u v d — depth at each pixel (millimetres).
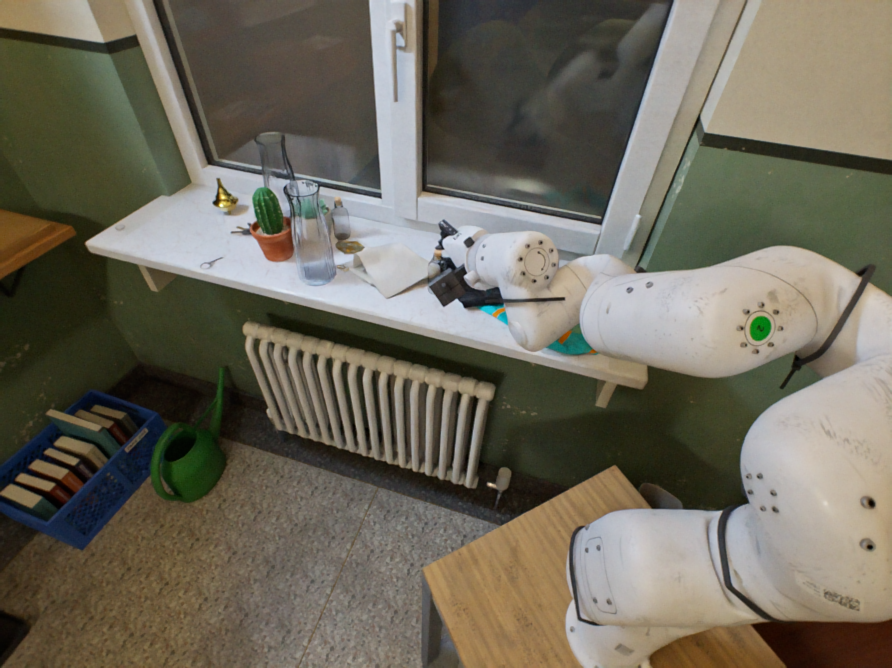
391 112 930
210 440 1575
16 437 1483
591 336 438
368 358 1210
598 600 430
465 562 755
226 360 1673
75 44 970
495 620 697
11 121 1177
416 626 1337
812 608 290
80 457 1502
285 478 1648
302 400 1388
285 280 966
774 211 788
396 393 1215
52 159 1228
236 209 1163
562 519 815
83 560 1421
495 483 1496
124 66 999
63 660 1240
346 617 1345
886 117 659
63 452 1513
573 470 1494
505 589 729
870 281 819
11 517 1471
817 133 696
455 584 730
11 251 1122
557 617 704
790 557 264
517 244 533
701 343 316
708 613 367
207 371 1772
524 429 1422
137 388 1892
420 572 1443
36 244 1166
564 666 659
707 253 872
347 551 1478
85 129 1122
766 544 289
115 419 1572
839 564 239
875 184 718
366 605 1370
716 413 1142
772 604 328
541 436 1421
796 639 1078
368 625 1333
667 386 1129
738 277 322
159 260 998
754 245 836
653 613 368
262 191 914
